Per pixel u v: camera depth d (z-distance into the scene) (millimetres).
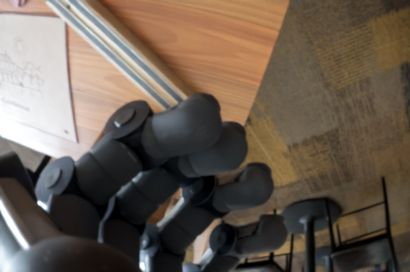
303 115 1271
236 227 89
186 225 84
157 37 356
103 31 332
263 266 1540
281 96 1224
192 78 394
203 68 380
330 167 1476
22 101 487
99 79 421
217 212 89
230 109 421
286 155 1471
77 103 466
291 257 1874
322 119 1264
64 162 63
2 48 395
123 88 427
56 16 344
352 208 1716
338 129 1284
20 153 2008
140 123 62
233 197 81
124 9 332
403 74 984
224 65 371
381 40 914
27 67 421
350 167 1448
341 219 1828
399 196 1555
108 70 406
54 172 60
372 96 1110
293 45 1042
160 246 81
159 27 345
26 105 493
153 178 77
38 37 373
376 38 916
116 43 343
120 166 63
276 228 78
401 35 864
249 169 83
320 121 1274
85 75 419
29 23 354
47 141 567
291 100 1228
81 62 402
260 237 78
